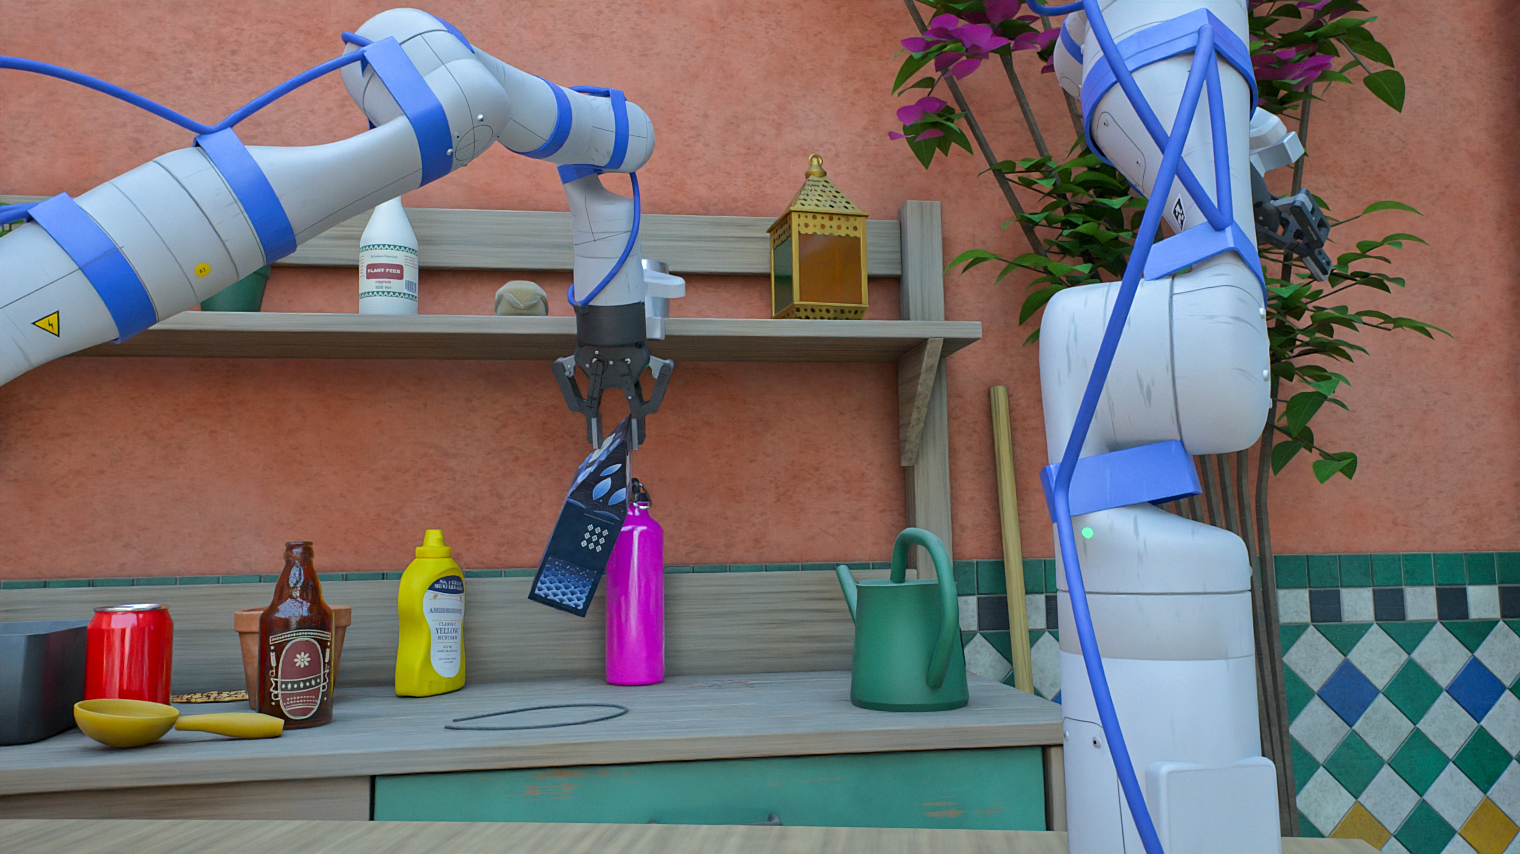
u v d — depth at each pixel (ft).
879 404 5.128
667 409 4.988
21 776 3.006
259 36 4.902
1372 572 5.365
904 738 3.347
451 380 4.868
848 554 5.037
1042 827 3.432
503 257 4.855
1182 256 1.793
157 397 4.693
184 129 4.818
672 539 4.933
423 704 3.989
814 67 5.248
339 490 4.756
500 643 4.596
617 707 3.822
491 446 4.863
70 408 4.642
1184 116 1.548
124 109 4.792
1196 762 1.670
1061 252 4.889
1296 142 3.700
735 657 4.725
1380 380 5.494
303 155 2.470
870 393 5.127
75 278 2.234
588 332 3.854
